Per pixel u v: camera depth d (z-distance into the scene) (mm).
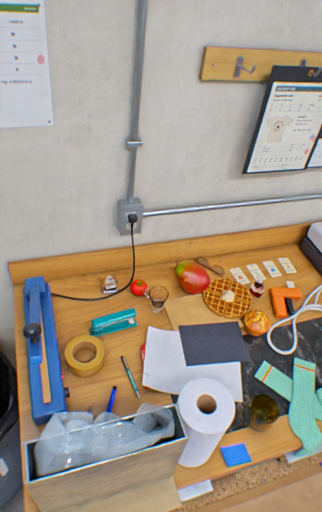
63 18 778
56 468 782
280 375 1110
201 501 1444
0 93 841
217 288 1321
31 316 951
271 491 1672
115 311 1223
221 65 939
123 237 1278
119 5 793
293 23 936
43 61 823
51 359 1003
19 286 1252
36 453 691
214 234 1413
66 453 737
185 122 1044
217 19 875
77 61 846
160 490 846
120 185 1125
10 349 1520
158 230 1307
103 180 1094
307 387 1085
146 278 1345
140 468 735
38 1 741
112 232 1247
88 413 970
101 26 811
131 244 1314
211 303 1266
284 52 965
